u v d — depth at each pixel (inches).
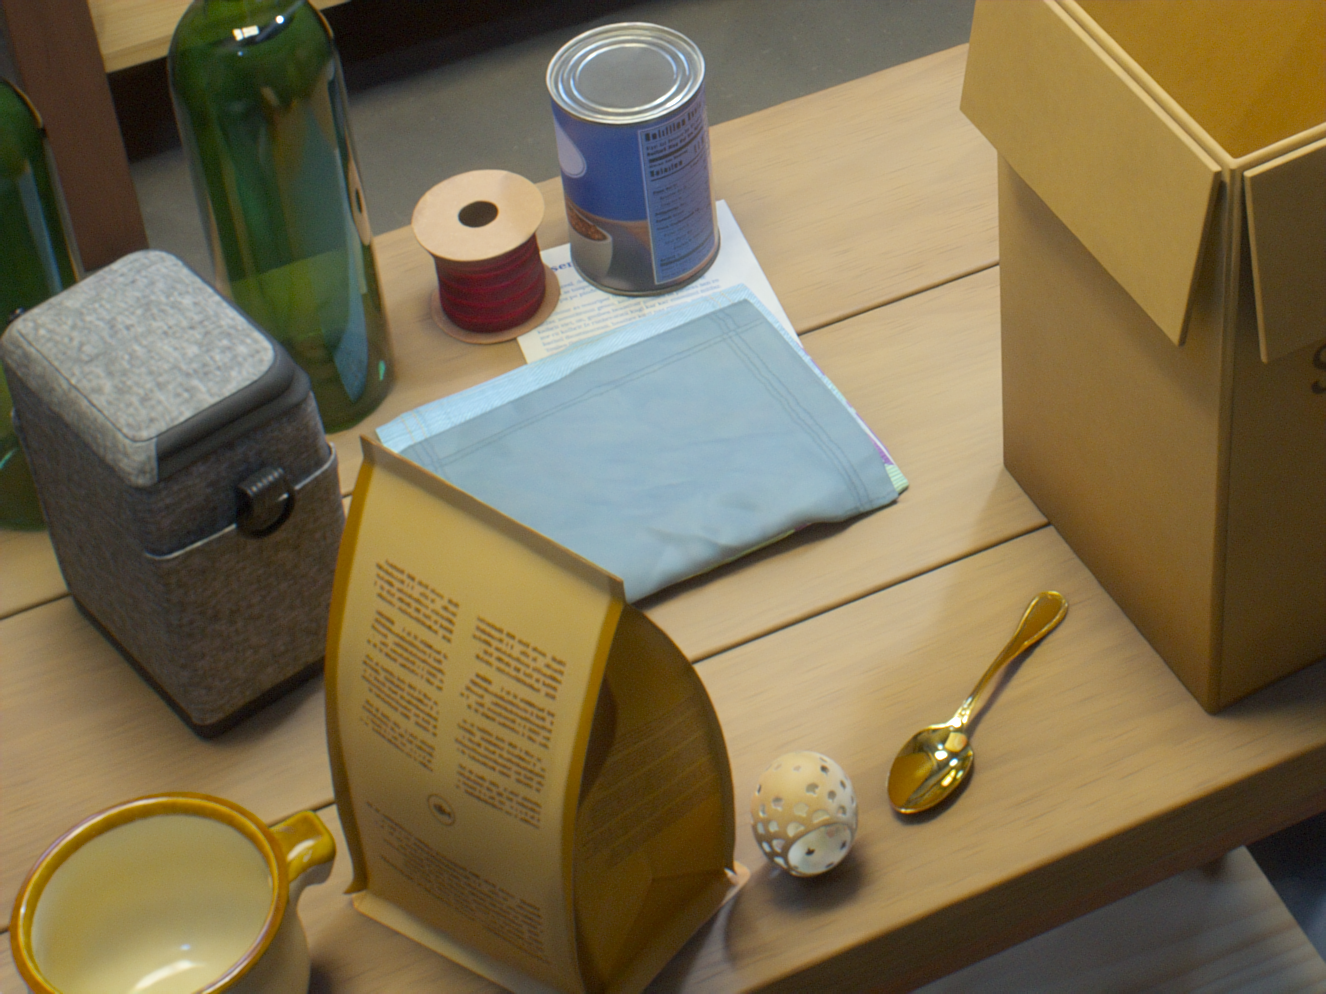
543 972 48.43
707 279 61.79
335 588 47.28
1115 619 54.99
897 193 63.76
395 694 47.02
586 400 58.33
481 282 59.84
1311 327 47.33
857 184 63.99
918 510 57.04
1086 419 53.58
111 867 48.58
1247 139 56.27
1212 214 46.19
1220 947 80.96
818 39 122.25
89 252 111.90
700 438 57.63
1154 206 47.26
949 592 55.52
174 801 48.19
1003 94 50.50
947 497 57.28
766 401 58.36
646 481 56.75
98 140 109.37
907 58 121.26
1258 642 52.79
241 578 51.51
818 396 58.44
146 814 48.18
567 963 47.73
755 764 52.64
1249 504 50.44
